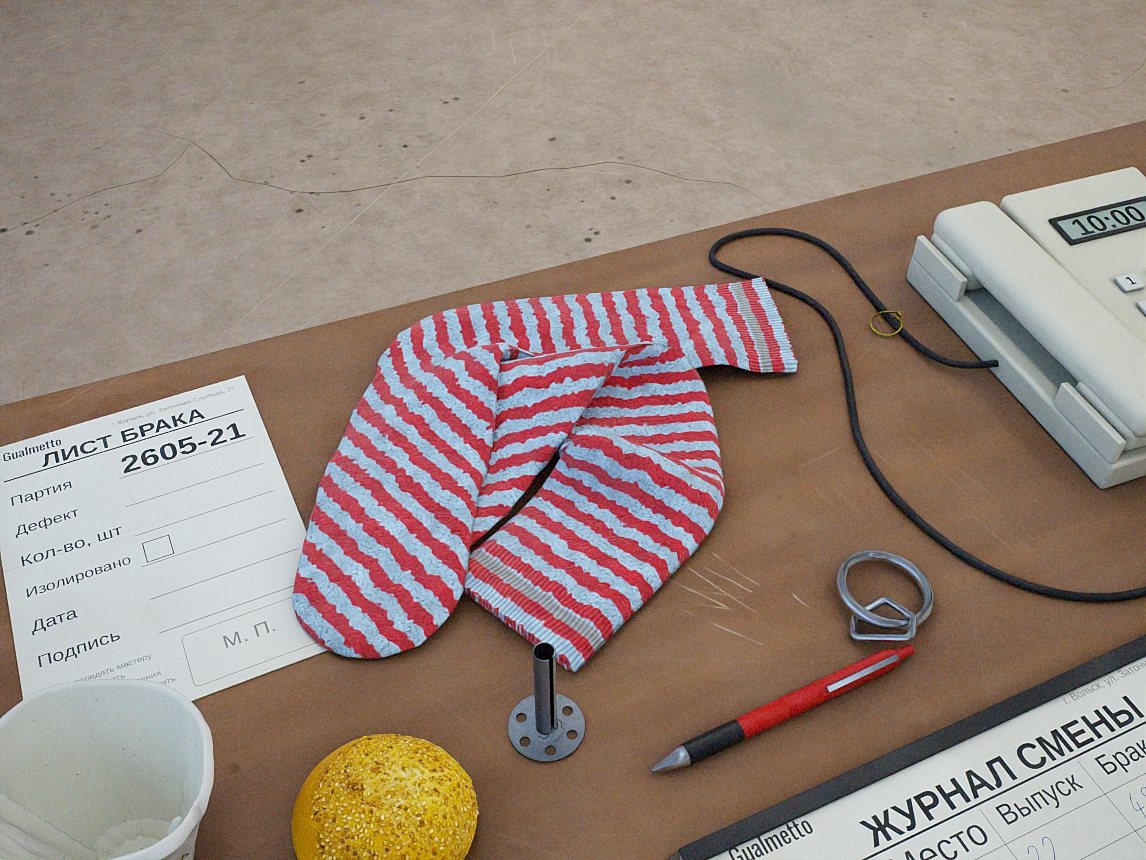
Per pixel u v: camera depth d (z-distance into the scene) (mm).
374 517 583
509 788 498
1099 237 709
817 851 469
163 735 444
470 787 476
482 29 2612
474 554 578
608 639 553
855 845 471
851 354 699
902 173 2196
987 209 712
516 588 562
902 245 777
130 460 634
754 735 513
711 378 683
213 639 551
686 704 528
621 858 476
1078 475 629
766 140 2278
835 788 486
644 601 563
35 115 2345
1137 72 2483
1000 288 671
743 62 2505
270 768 504
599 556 576
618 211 2104
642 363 651
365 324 718
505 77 2455
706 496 591
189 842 418
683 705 527
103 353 1825
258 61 2505
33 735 434
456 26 2622
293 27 2619
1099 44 2573
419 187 2158
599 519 593
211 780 409
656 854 477
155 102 2381
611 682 536
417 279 1961
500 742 514
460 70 2476
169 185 2163
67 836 450
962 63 2506
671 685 535
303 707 526
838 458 637
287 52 2534
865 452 635
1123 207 729
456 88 2421
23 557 586
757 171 2199
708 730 518
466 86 2427
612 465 586
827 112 2356
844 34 2600
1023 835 474
